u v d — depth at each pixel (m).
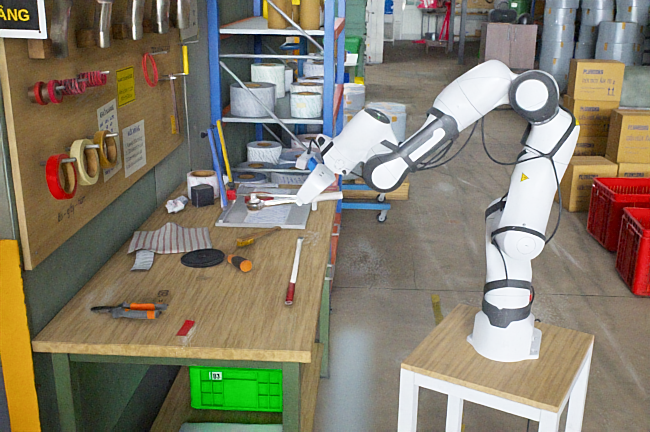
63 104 1.742
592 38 11.092
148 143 2.424
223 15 3.668
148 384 2.569
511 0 13.243
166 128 2.634
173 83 2.561
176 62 2.742
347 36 10.213
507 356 1.810
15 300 1.598
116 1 2.081
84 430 1.985
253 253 2.190
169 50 2.642
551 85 1.600
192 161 3.114
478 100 1.696
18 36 1.422
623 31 10.112
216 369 2.513
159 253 2.178
